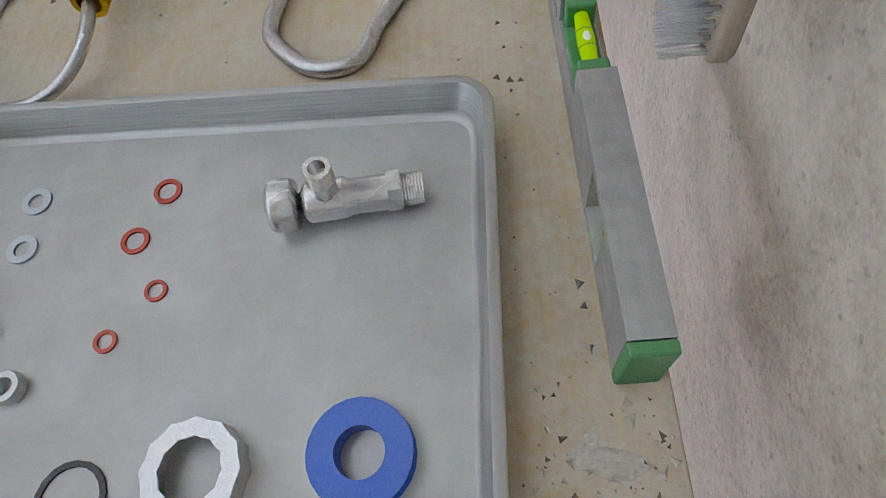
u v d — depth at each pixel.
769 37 0.342
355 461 0.315
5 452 0.335
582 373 0.327
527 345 0.337
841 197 0.283
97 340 0.358
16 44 0.485
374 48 0.437
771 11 0.337
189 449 0.326
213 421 0.315
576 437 0.313
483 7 0.453
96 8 0.459
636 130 0.656
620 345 0.296
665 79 0.540
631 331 0.282
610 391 0.321
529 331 0.340
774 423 0.371
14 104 0.415
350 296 0.356
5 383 0.352
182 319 0.360
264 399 0.334
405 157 0.395
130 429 0.334
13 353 0.361
